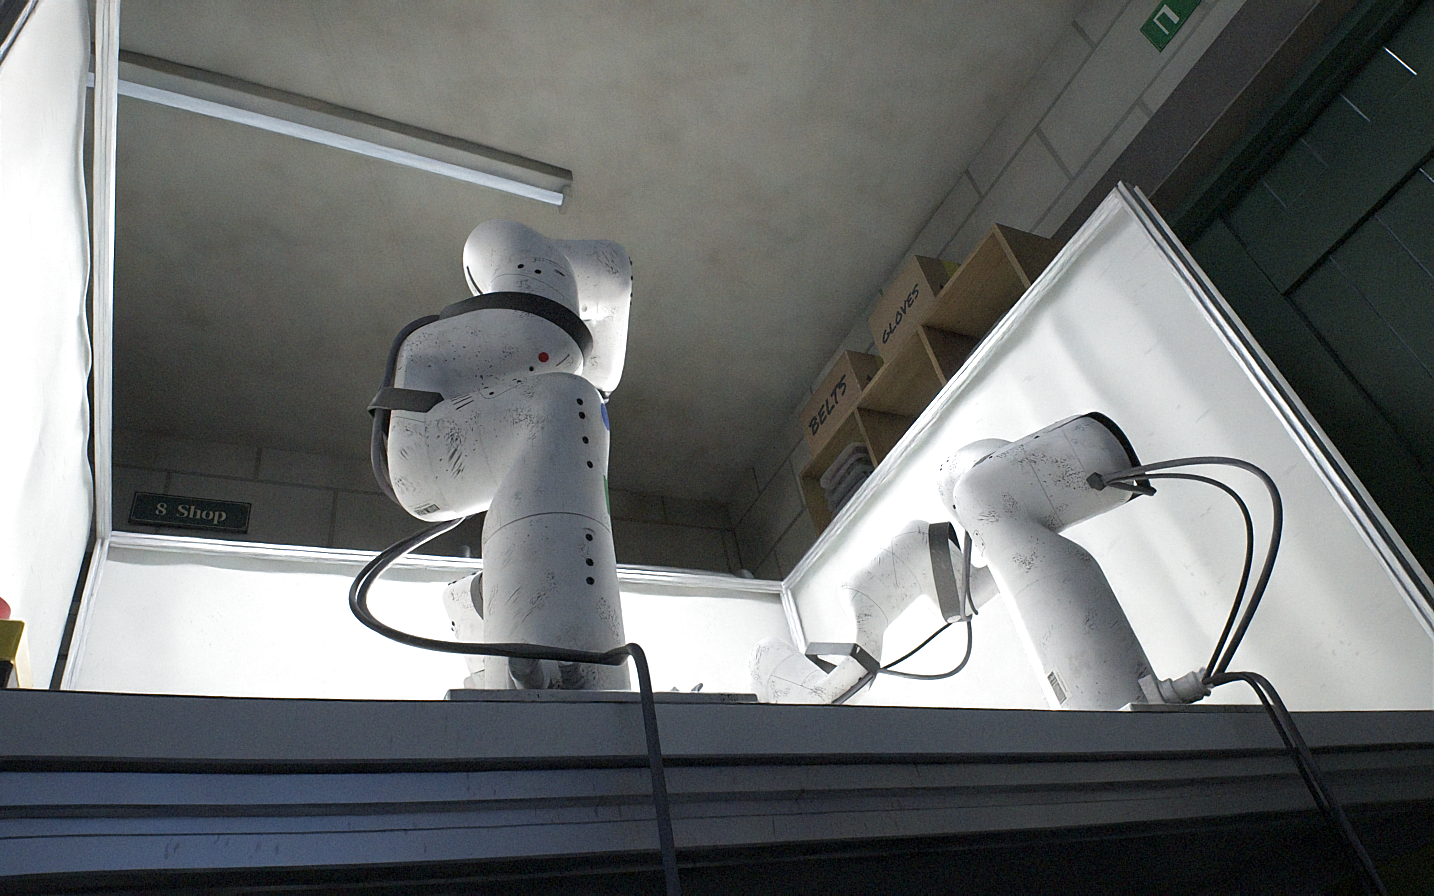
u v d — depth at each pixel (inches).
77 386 51.13
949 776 23.82
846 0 87.64
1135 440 56.01
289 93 83.97
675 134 94.59
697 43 87.96
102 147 44.06
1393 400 68.35
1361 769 31.07
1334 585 44.61
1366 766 31.24
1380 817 32.24
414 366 31.57
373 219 95.48
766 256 108.69
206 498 109.29
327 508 115.08
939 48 93.16
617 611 25.84
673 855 17.48
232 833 16.51
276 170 89.55
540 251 35.23
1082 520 37.75
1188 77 80.18
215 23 78.49
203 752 16.76
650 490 138.23
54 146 38.54
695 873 21.13
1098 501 36.90
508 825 18.61
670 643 79.51
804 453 126.34
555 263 35.13
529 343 31.84
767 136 96.79
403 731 18.50
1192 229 83.72
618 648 20.85
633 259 105.33
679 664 78.57
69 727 16.08
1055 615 34.16
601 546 26.66
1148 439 55.42
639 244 103.93
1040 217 93.74
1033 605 34.89
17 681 18.27
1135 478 34.96
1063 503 36.98
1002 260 84.21
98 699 16.57
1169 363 54.73
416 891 18.55
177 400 108.33
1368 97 73.01
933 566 50.68
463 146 90.01
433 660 70.05
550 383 29.39
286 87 83.81
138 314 98.57
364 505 117.52
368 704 18.56
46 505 47.07
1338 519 45.07
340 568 71.55
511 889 25.12
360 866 17.05
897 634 73.15
